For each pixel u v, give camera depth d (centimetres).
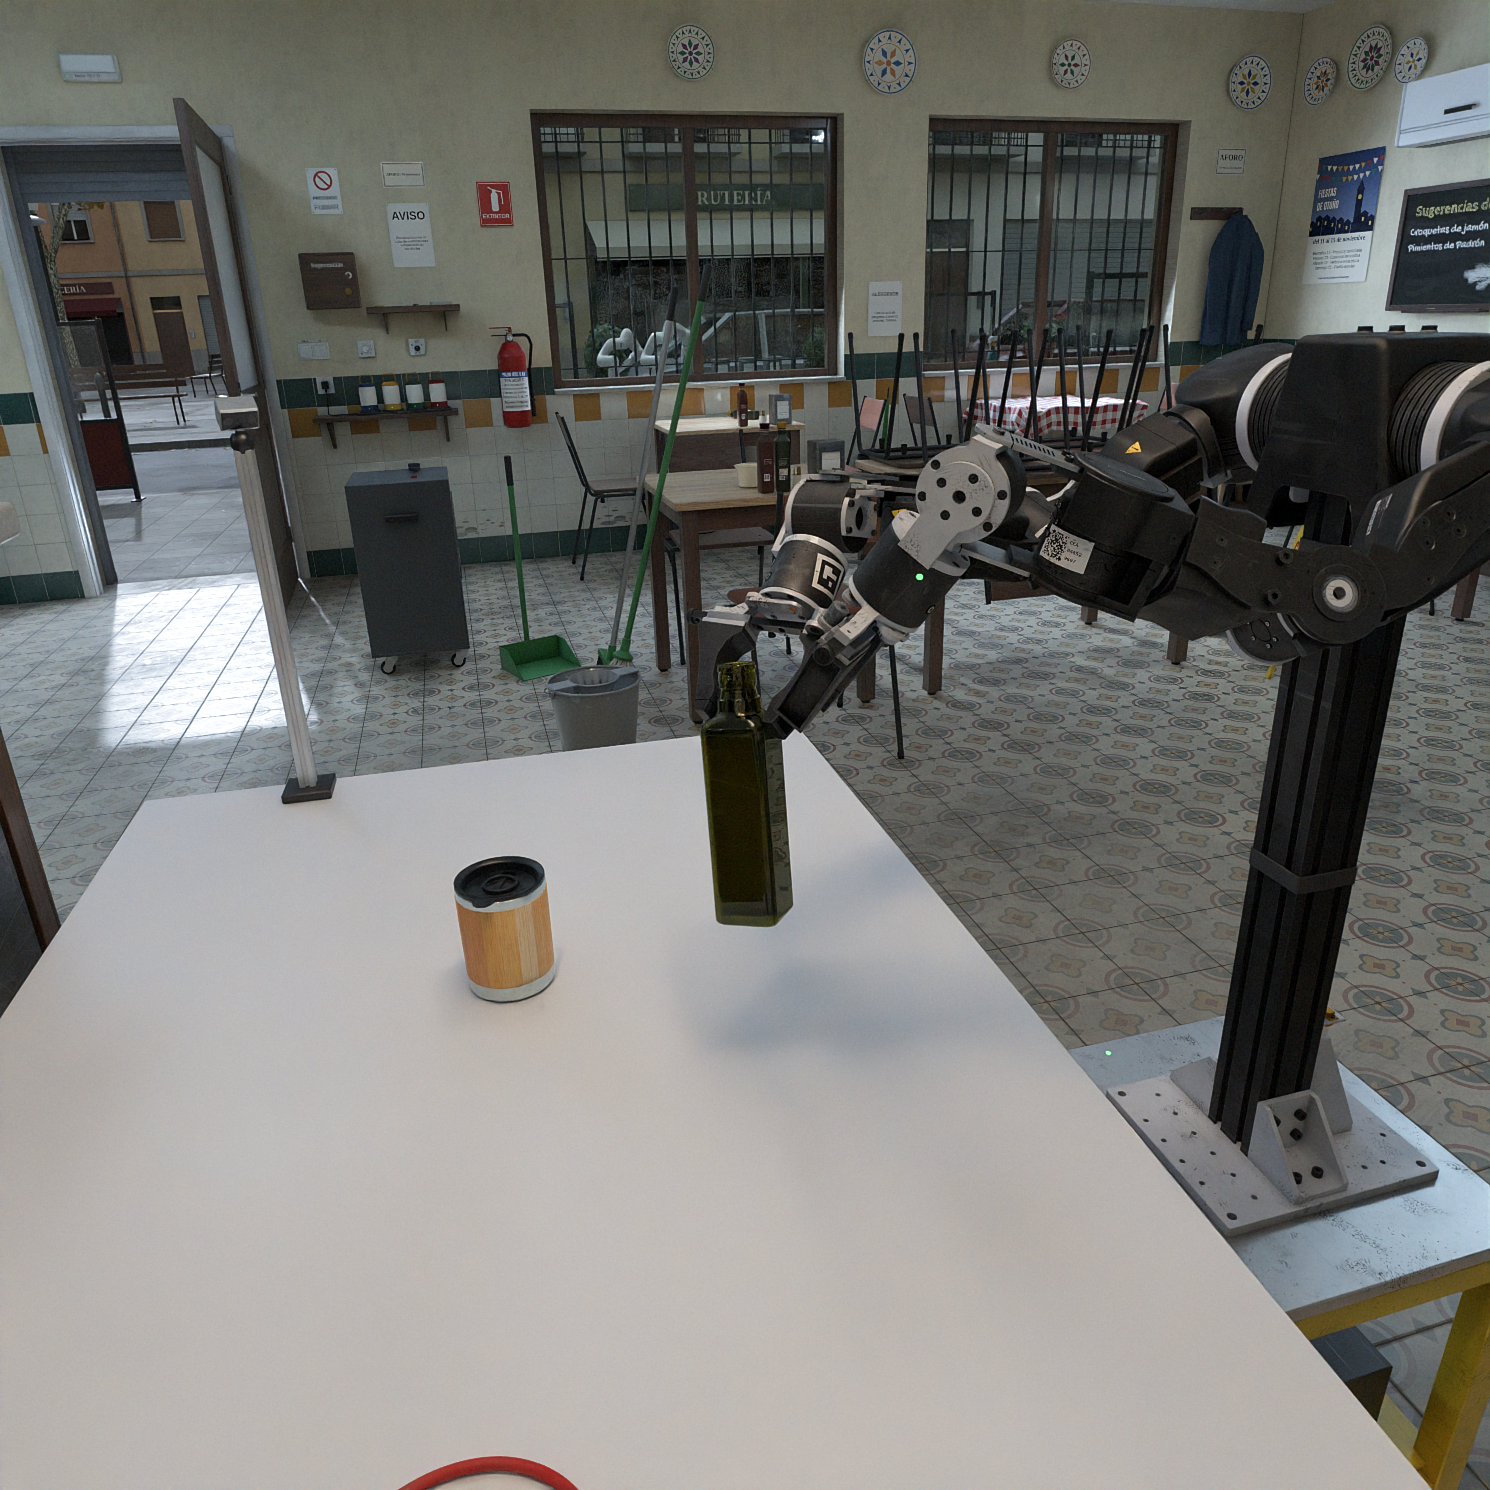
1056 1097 80.4
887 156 591.5
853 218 598.4
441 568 406.0
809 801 130.9
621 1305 64.5
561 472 604.9
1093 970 217.7
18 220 522.7
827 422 635.0
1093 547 63.1
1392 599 62.8
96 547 580.7
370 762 334.7
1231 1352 60.1
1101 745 329.1
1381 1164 102.3
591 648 444.0
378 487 390.0
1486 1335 98.9
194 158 425.6
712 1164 75.1
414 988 96.4
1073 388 668.4
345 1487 54.5
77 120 491.4
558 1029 90.1
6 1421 58.2
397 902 110.9
